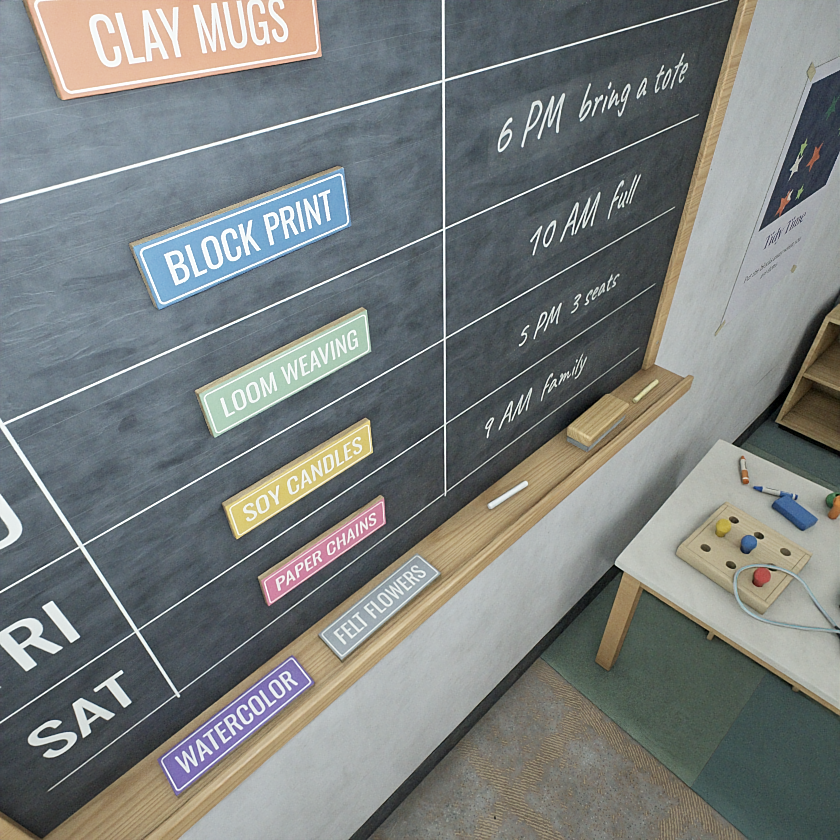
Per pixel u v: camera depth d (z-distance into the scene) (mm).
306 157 480
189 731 721
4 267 375
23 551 473
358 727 1128
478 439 889
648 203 906
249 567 669
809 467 2320
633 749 1603
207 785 667
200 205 440
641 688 1716
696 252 1168
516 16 560
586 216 804
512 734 1638
